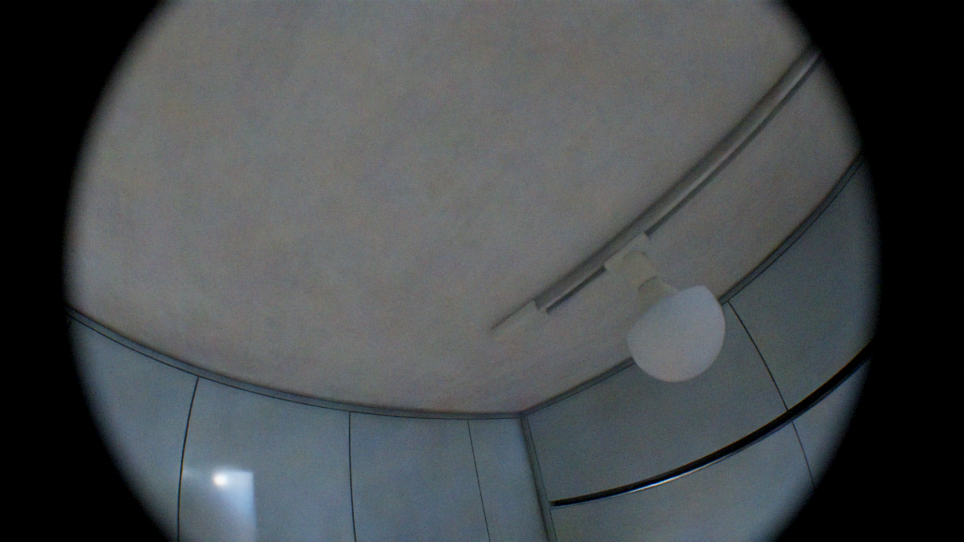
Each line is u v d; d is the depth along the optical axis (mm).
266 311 331
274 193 213
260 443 444
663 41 157
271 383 523
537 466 872
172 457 274
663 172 267
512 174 248
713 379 552
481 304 395
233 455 381
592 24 151
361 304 351
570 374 756
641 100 201
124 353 296
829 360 292
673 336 209
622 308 496
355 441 604
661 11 137
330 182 220
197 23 88
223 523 264
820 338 331
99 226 150
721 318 201
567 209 289
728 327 566
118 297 237
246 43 117
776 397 388
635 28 151
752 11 113
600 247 346
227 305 307
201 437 352
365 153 208
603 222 313
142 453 223
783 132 224
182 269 242
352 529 435
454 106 193
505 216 284
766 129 203
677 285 481
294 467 461
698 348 196
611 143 234
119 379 259
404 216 263
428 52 159
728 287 576
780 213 373
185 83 115
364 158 211
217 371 459
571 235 320
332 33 134
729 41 146
